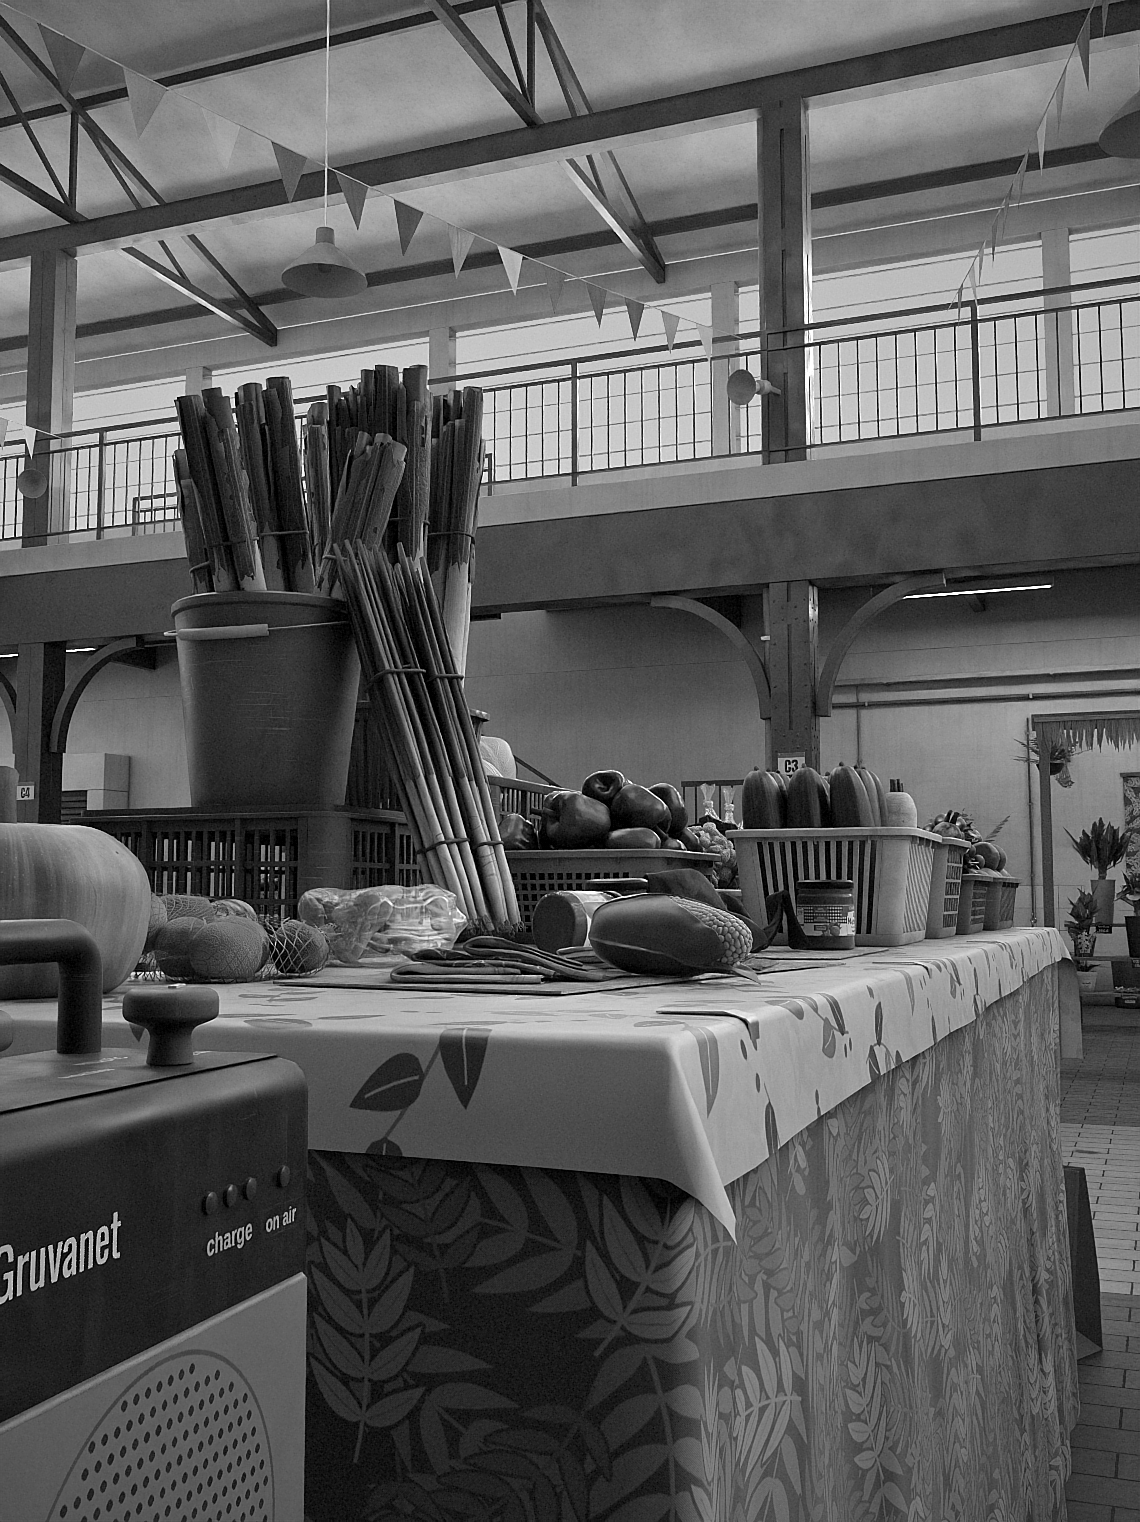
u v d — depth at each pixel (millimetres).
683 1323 666
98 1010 526
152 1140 425
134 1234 416
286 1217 497
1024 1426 1887
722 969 1065
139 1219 418
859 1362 1064
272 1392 480
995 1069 1895
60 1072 464
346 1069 718
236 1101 471
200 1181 448
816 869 1923
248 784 1860
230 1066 487
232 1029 750
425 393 2147
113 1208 407
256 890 1791
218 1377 449
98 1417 393
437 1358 697
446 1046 702
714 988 1020
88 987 523
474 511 2308
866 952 1617
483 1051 694
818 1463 872
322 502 2329
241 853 1799
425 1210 704
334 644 1905
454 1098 692
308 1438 713
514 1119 679
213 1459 445
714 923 1072
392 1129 702
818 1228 926
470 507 2267
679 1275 666
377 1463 704
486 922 1764
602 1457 659
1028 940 2379
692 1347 671
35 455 13835
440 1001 896
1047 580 12270
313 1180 725
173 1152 435
